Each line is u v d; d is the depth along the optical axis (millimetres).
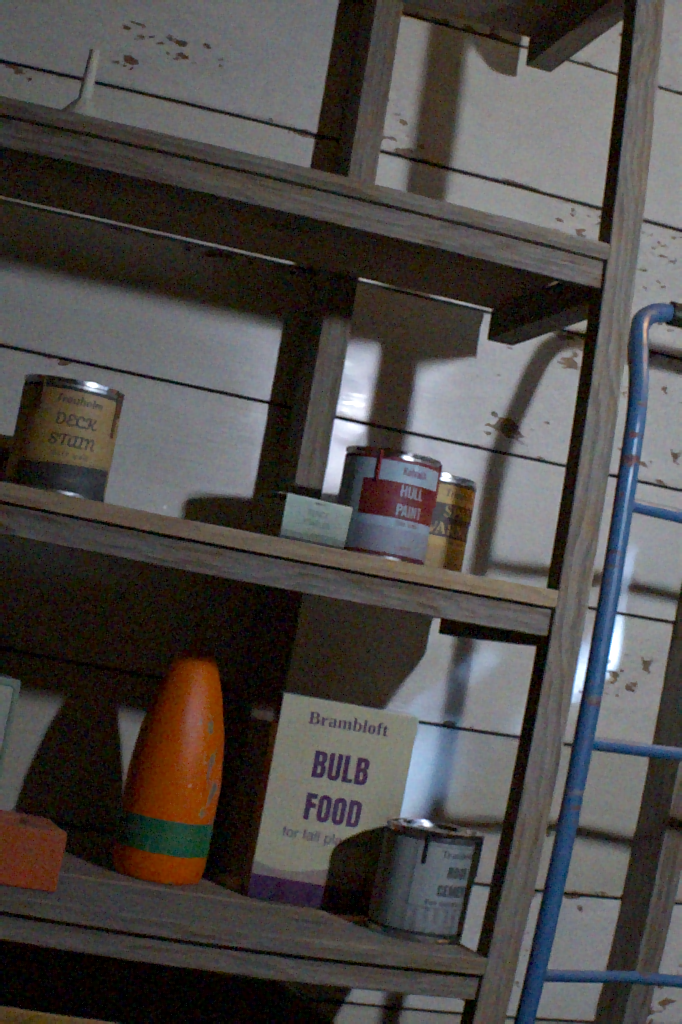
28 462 1685
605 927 2093
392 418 2128
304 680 2066
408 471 1761
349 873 1783
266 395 2103
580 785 1766
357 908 1777
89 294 2079
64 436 1681
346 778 1800
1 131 1634
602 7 1882
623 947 2054
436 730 2088
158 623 2043
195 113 2135
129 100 2122
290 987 1856
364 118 2078
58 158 1641
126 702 2024
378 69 2090
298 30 2174
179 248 2107
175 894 1717
